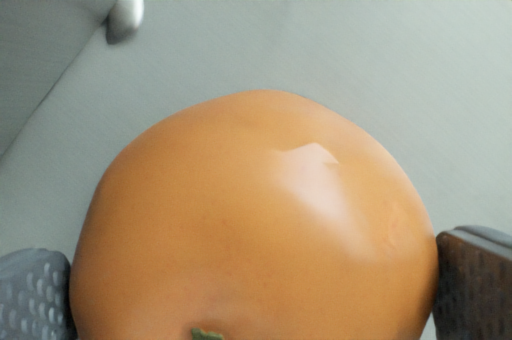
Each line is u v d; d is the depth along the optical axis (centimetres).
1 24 9.4
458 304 9.7
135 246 9.1
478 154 12.9
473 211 13.1
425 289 9.5
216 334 9.1
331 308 8.6
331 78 13.0
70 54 13.0
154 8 13.2
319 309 8.6
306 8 12.9
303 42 13.0
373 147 9.9
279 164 8.7
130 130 13.6
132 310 9.2
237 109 9.6
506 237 9.3
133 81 13.4
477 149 12.9
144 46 13.3
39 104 13.7
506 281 7.8
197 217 8.7
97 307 9.5
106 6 12.7
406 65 12.8
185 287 8.9
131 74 13.4
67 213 14.0
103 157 13.7
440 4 12.6
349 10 12.8
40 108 13.7
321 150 8.9
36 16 10.3
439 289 10.9
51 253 10.5
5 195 14.1
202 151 9.0
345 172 9.0
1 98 11.5
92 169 13.8
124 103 13.5
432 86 12.8
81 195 13.9
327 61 13.0
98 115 13.6
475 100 12.8
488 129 12.8
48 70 12.6
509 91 12.7
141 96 13.5
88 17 12.3
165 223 8.9
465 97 12.8
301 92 13.1
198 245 8.7
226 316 8.8
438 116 12.9
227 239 8.6
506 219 13.0
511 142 12.8
